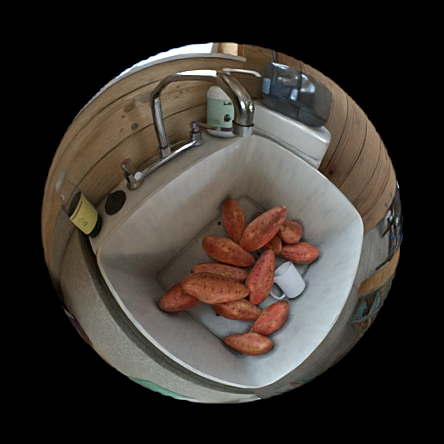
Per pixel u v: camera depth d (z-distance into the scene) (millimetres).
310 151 341
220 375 136
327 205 385
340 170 532
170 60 72
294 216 534
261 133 418
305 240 564
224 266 459
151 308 264
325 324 180
